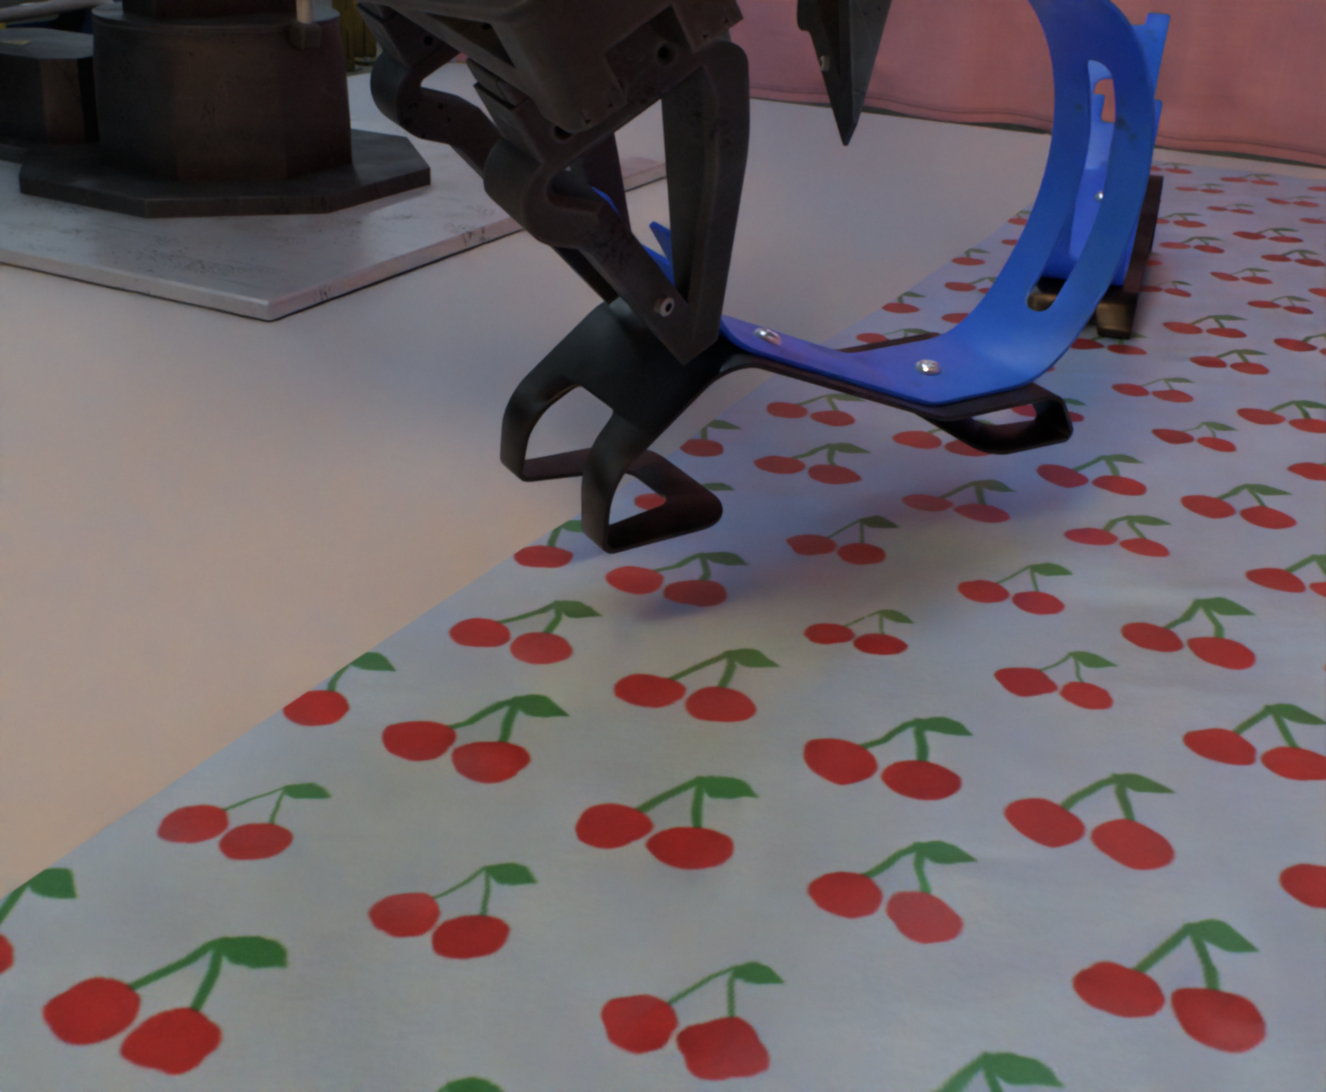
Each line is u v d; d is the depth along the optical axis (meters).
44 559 0.426
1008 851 0.318
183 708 0.359
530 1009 0.270
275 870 0.304
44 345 0.590
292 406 0.540
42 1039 0.261
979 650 0.396
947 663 0.390
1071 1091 0.259
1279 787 0.344
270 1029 0.265
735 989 0.278
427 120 0.353
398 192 0.804
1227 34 1.018
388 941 0.286
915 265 0.746
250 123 0.769
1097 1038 0.270
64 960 0.279
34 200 0.761
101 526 0.446
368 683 0.370
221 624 0.396
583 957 0.283
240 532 0.446
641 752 0.347
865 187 0.903
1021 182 0.932
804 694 0.371
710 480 0.491
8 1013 0.266
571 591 0.418
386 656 0.382
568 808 0.326
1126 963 0.289
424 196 0.801
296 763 0.338
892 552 0.447
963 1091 0.258
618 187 0.378
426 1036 0.263
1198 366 0.615
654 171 0.890
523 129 0.286
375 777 0.335
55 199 0.762
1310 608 0.422
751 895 0.302
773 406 0.556
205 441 0.508
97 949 0.282
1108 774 0.347
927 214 0.846
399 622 0.400
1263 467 0.520
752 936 0.291
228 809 0.322
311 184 0.775
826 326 0.650
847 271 0.732
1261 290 0.721
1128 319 0.642
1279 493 0.500
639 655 0.388
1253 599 0.425
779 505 0.474
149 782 0.331
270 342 0.603
